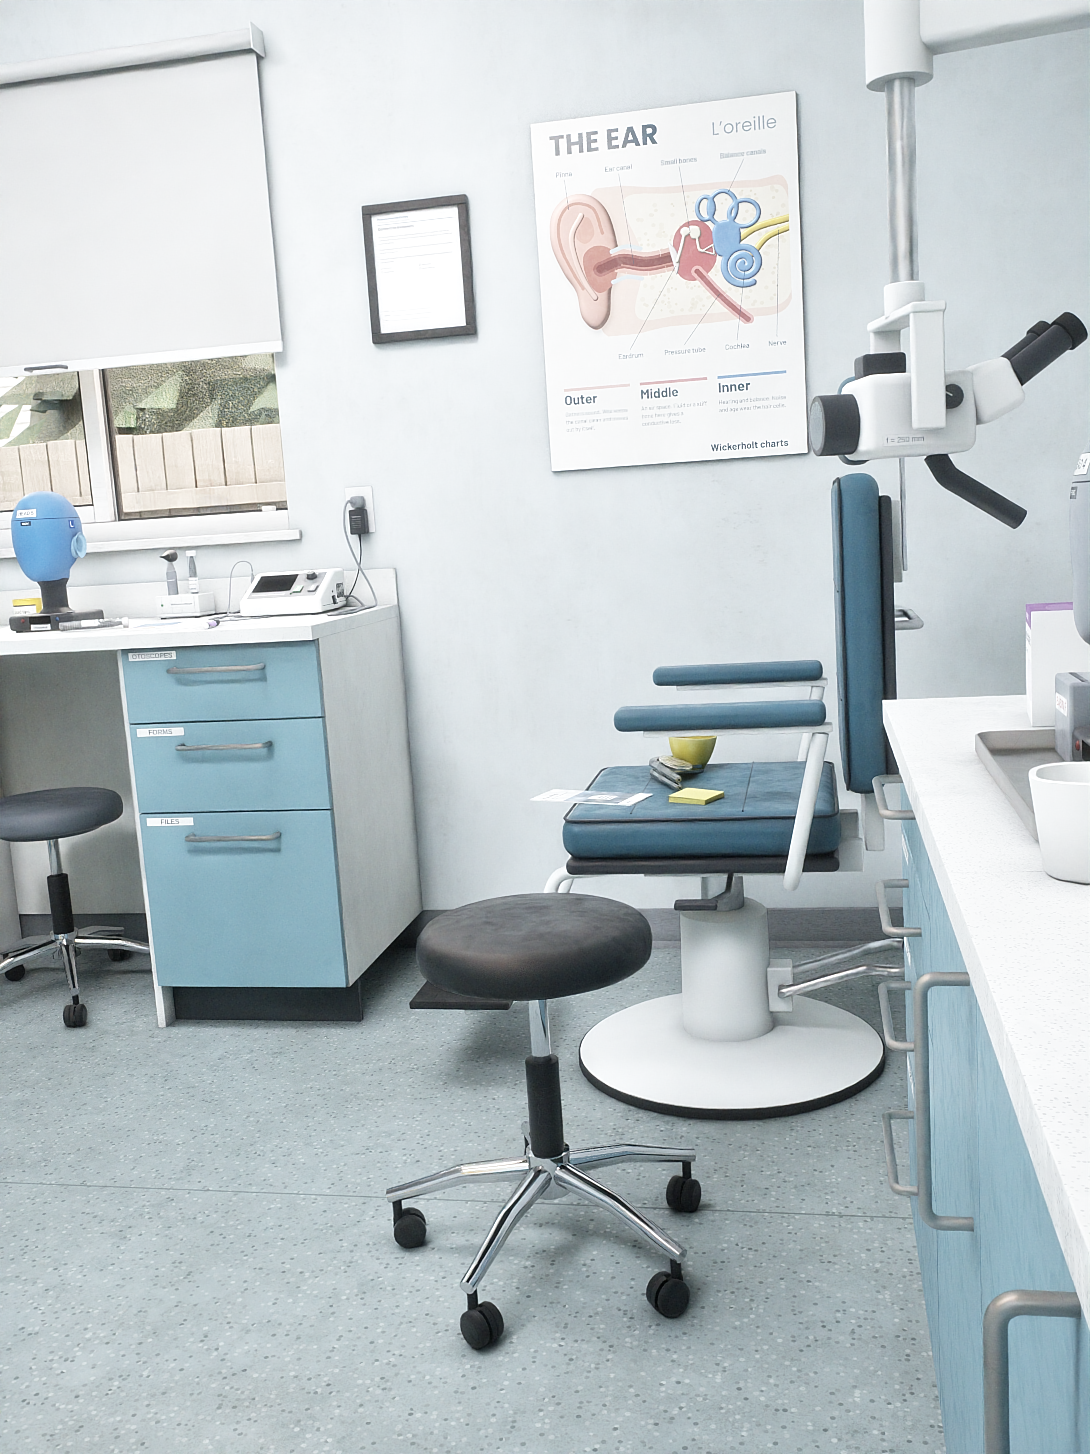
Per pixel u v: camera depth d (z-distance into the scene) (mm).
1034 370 1494
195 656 2891
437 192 3226
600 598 3306
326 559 3426
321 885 2918
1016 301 3017
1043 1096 593
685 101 3086
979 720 1582
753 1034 2625
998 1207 889
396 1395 1712
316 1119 2536
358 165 3253
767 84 3046
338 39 3214
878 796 1569
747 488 3196
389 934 3247
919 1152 1049
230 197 3295
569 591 3318
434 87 3189
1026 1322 776
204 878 2970
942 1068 1288
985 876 939
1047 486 3066
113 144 3331
